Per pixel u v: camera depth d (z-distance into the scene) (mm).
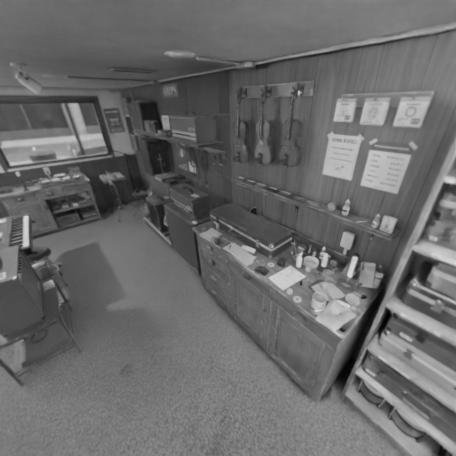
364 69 1133
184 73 2071
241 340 2000
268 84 1595
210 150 2401
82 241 3489
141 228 3830
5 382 1721
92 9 656
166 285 2619
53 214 3827
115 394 1640
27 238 2113
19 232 2191
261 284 1534
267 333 1698
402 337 1131
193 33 894
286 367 1649
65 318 2081
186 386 1680
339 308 1192
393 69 1048
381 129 1163
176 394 1635
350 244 1480
